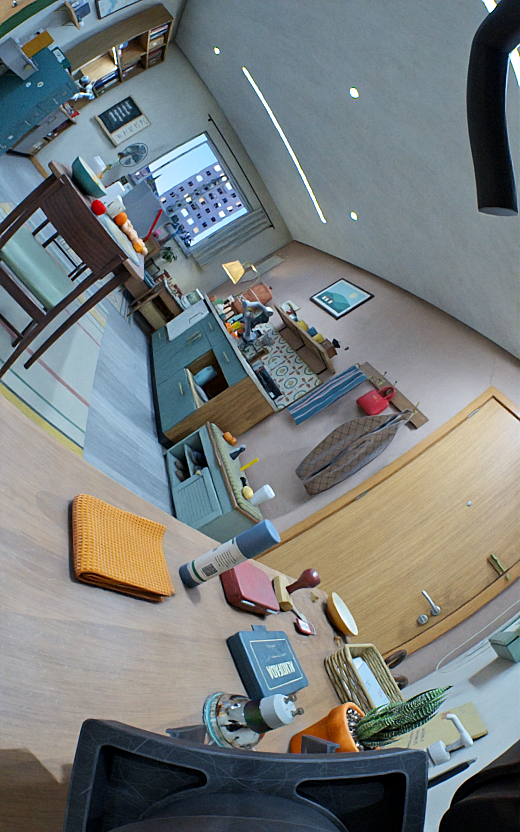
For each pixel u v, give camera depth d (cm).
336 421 227.4
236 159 361.2
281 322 336.7
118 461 171.2
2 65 79.4
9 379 115.5
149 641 18.0
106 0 75.5
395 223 219.3
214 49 193.3
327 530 181.6
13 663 8.5
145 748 5.0
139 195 162.2
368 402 214.2
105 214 129.3
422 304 259.6
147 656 16.7
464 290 196.8
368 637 133.1
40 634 11.2
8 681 7.5
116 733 5.2
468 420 179.9
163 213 176.5
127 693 12.9
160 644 18.6
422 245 208.3
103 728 5.2
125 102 264.3
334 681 36.9
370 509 177.6
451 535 146.3
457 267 188.0
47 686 9.2
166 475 217.4
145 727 11.7
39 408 128.0
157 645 18.3
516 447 153.9
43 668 9.8
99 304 277.3
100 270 93.8
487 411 176.4
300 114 204.1
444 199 153.9
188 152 348.8
